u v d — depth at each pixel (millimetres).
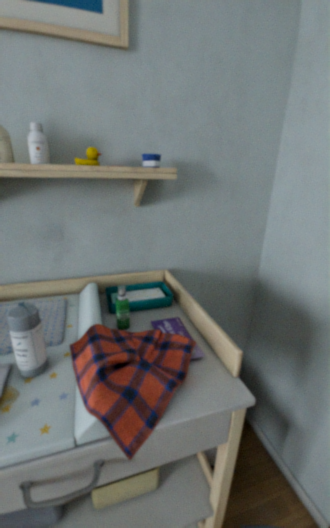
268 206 1082
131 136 820
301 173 910
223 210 1020
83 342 595
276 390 1133
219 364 586
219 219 1029
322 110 811
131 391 445
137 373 484
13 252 830
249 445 1238
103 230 898
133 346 578
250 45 836
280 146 996
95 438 403
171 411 463
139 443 414
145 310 825
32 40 664
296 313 986
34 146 664
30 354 488
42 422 415
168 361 578
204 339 678
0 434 394
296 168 930
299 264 953
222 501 640
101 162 819
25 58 672
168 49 768
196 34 777
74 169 652
